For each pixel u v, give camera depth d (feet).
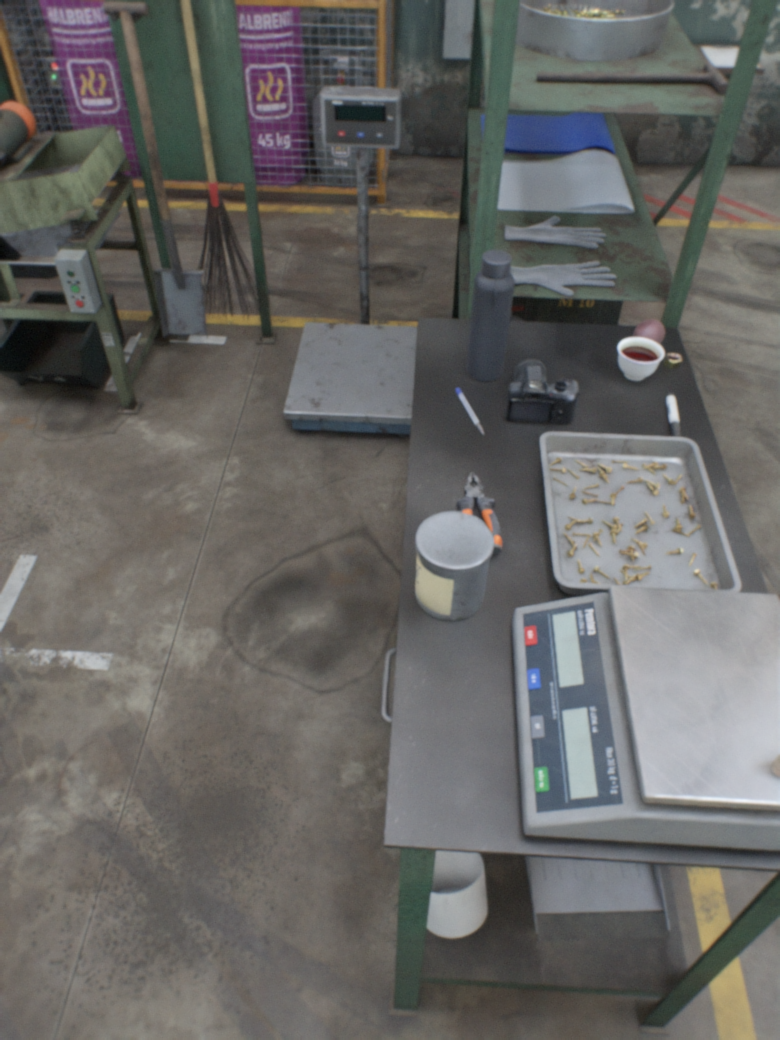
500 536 4.168
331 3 11.042
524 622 3.702
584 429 4.903
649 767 2.976
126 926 5.484
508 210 6.654
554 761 3.192
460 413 5.000
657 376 5.288
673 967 4.687
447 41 12.428
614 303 7.220
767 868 3.087
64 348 10.103
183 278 9.481
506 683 3.648
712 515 4.239
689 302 11.138
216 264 9.519
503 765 3.371
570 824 3.021
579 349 5.496
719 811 2.953
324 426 9.003
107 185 13.066
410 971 4.538
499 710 3.552
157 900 5.603
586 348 5.505
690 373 5.315
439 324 5.694
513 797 3.274
